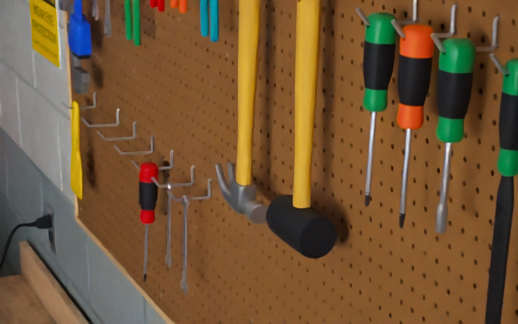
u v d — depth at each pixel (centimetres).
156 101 227.3
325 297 171.4
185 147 216.1
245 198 176.7
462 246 137.6
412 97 132.2
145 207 221.8
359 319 162.8
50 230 324.1
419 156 143.6
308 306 177.6
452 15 132.9
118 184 256.1
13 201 364.4
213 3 183.1
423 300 146.9
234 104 193.2
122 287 271.8
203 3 186.7
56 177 314.0
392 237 151.9
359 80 154.8
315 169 169.4
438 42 124.0
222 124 198.8
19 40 332.4
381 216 153.8
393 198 150.5
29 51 323.7
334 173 164.3
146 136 235.2
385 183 151.8
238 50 173.1
